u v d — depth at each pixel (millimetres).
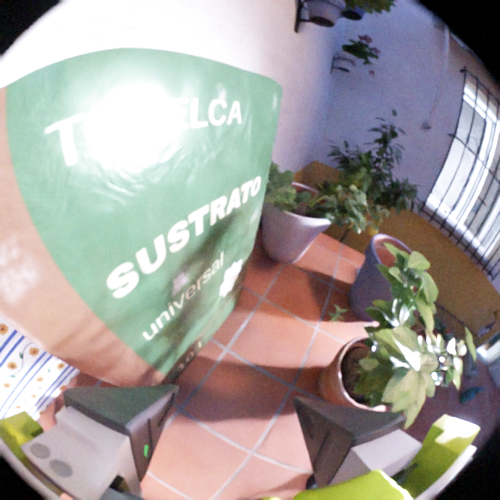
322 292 444
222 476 156
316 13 169
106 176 59
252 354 323
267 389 278
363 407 168
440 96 370
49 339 55
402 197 629
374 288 324
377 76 638
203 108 82
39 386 136
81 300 70
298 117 621
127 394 52
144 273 107
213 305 253
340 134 1081
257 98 112
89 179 53
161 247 111
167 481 132
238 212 186
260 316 382
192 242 141
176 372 249
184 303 173
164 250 115
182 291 160
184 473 151
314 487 131
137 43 98
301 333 362
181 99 67
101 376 99
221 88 82
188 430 211
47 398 150
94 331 84
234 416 239
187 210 119
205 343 316
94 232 65
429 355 97
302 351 334
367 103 821
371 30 370
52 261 50
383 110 784
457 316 1054
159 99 58
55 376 173
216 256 190
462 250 841
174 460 166
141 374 154
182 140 84
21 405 85
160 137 72
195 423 222
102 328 89
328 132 1122
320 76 587
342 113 973
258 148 154
